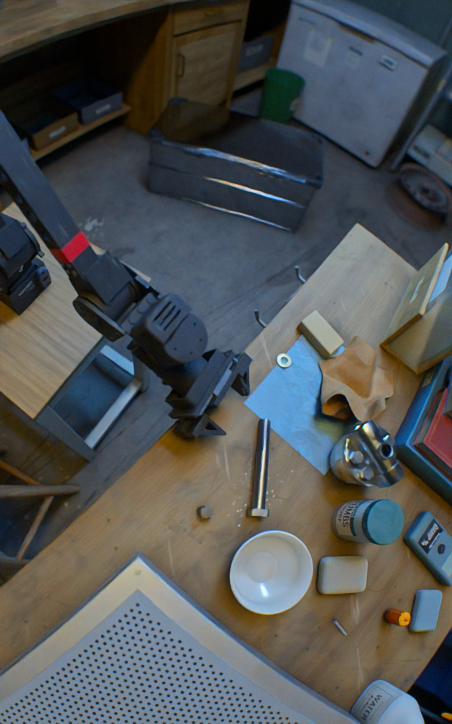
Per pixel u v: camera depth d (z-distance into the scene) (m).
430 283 0.519
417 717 0.242
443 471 0.497
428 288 0.514
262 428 0.517
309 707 0.308
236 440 0.524
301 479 0.501
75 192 1.806
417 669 0.357
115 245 1.662
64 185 1.828
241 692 0.321
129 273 0.461
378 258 0.690
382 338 0.609
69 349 0.666
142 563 0.397
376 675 0.361
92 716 0.300
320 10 1.495
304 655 0.386
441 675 0.576
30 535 0.950
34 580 0.424
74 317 0.694
